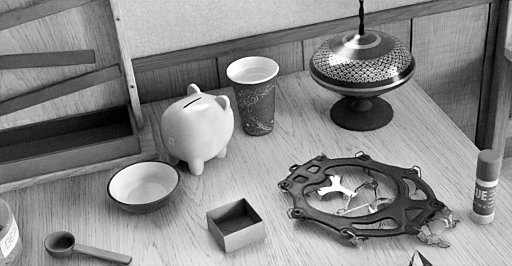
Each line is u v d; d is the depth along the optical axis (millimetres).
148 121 1188
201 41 1233
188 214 1006
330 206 995
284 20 1252
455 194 994
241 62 1137
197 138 1038
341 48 1090
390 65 1065
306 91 1252
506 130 1482
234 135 1158
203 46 1234
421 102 1193
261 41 1255
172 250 948
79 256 953
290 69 1304
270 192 1031
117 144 1091
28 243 983
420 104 1188
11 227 937
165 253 944
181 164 1105
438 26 1338
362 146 1105
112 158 1102
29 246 978
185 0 1186
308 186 1035
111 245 966
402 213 946
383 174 1021
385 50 1079
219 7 1208
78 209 1035
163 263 929
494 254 894
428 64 1378
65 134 1165
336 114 1166
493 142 1490
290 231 959
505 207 963
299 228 963
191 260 929
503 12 1343
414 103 1192
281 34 1258
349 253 916
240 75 1142
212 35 1232
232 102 1243
